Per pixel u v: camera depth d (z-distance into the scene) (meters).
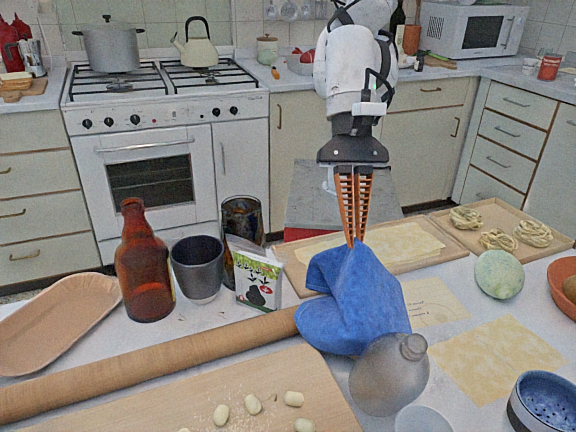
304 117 1.937
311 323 0.601
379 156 0.622
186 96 1.683
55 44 1.948
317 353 0.584
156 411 0.504
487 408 0.541
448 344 0.627
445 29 2.332
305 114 1.932
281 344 0.621
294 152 2.008
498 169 2.193
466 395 0.556
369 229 0.884
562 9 2.350
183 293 0.673
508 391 0.562
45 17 1.887
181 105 1.692
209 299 0.682
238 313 0.673
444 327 0.659
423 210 2.641
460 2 2.318
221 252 0.656
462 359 0.604
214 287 0.668
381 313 0.576
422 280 0.754
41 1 1.850
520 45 2.625
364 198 0.618
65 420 0.492
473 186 2.376
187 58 1.956
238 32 2.219
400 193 2.399
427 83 2.102
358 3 0.734
